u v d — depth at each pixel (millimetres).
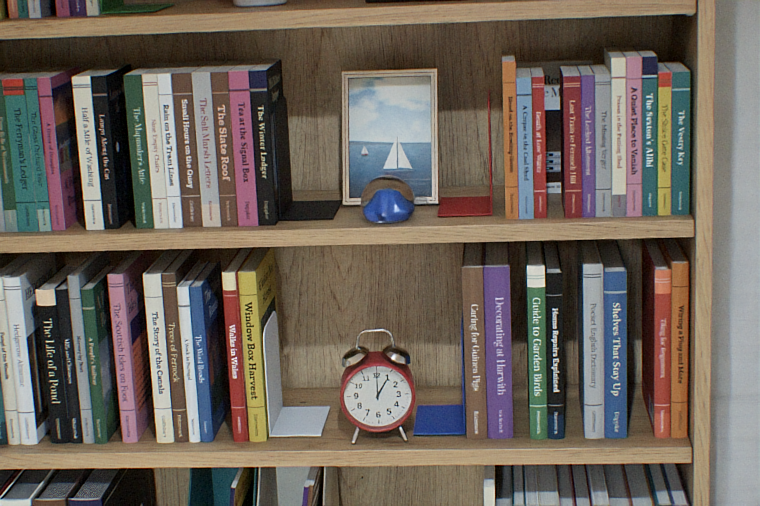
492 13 1708
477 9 1709
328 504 2017
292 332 2094
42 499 1881
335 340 2091
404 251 2049
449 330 2073
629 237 1761
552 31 1956
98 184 1831
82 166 1827
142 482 2086
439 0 1765
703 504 1832
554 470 1977
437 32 1969
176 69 1828
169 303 1869
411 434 1907
